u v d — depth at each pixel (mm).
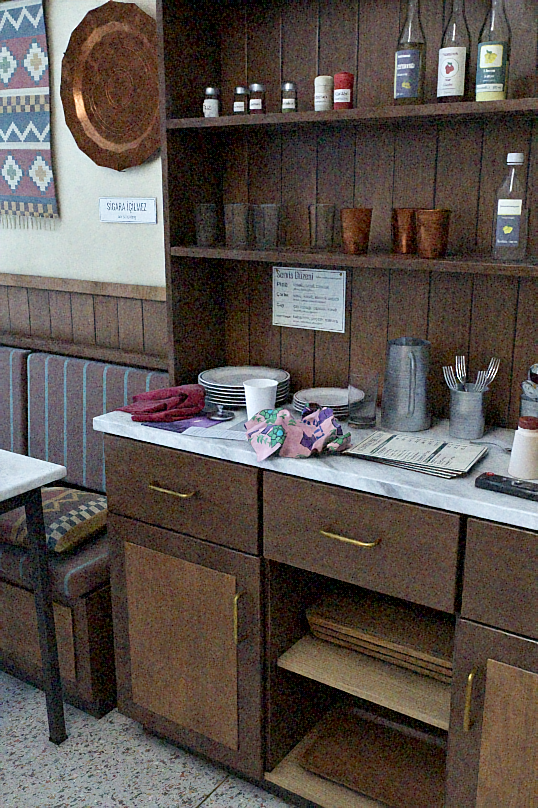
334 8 1791
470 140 1689
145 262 2300
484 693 1448
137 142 2197
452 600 1442
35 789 1929
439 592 1454
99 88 2240
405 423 1752
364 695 1665
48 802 1888
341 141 1853
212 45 1950
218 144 2024
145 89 2152
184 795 1909
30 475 1856
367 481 1487
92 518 2185
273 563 1705
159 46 1817
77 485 2645
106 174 2309
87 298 2464
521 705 1407
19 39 2361
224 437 1711
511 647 1398
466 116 1538
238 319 2130
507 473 1505
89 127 2284
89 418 2444
